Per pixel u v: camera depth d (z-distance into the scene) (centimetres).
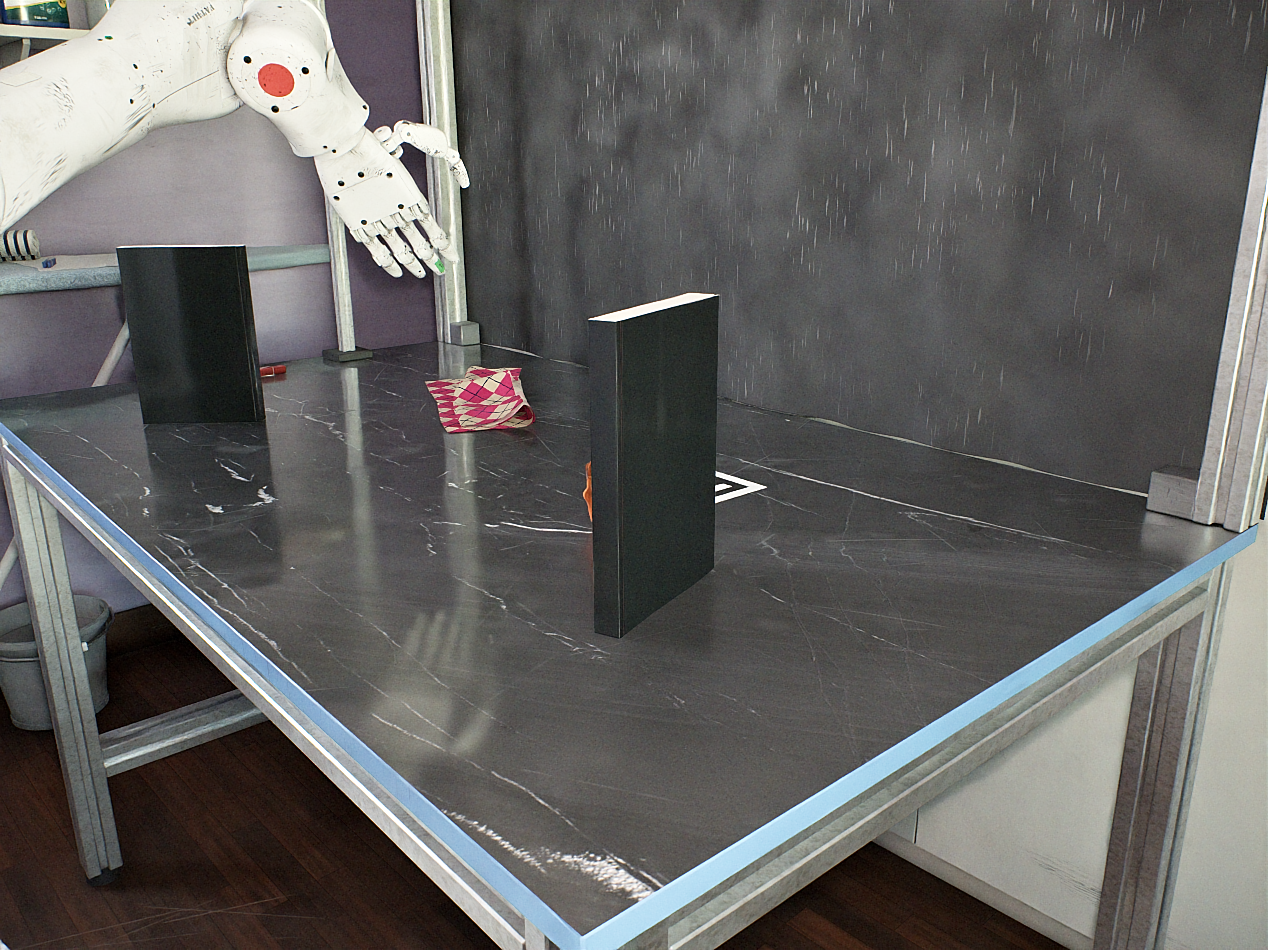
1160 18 86.0
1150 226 90.1
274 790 179.0
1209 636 90.0
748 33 119.3
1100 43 90.0
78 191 203.9
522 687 61.4
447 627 69.3
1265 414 82.5
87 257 196.4
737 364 131.4
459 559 81.1
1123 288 92.7
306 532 87.3
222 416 124.0
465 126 167.1
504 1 154.0
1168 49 86.1
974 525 87.6
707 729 56.7
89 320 210.3
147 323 120.3
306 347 243.9
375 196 96.3
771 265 123.6
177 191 216.6
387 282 254.8
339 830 168.2
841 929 145.7
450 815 49.5
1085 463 98.7
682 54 128.7
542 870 45.6
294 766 186.1
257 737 195.6
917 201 107.4
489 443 114.2
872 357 115.2
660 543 70.6
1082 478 99.2
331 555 82.2
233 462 107.8
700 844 47.2
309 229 238.2
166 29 77.9
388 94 244.3
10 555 192.8
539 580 77.0
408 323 261.4
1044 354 100.0
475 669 63.6
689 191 132.8
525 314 166.5
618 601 66.6
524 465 105.9
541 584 76.2
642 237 140.4
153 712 204.8
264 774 183.7
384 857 161.6
